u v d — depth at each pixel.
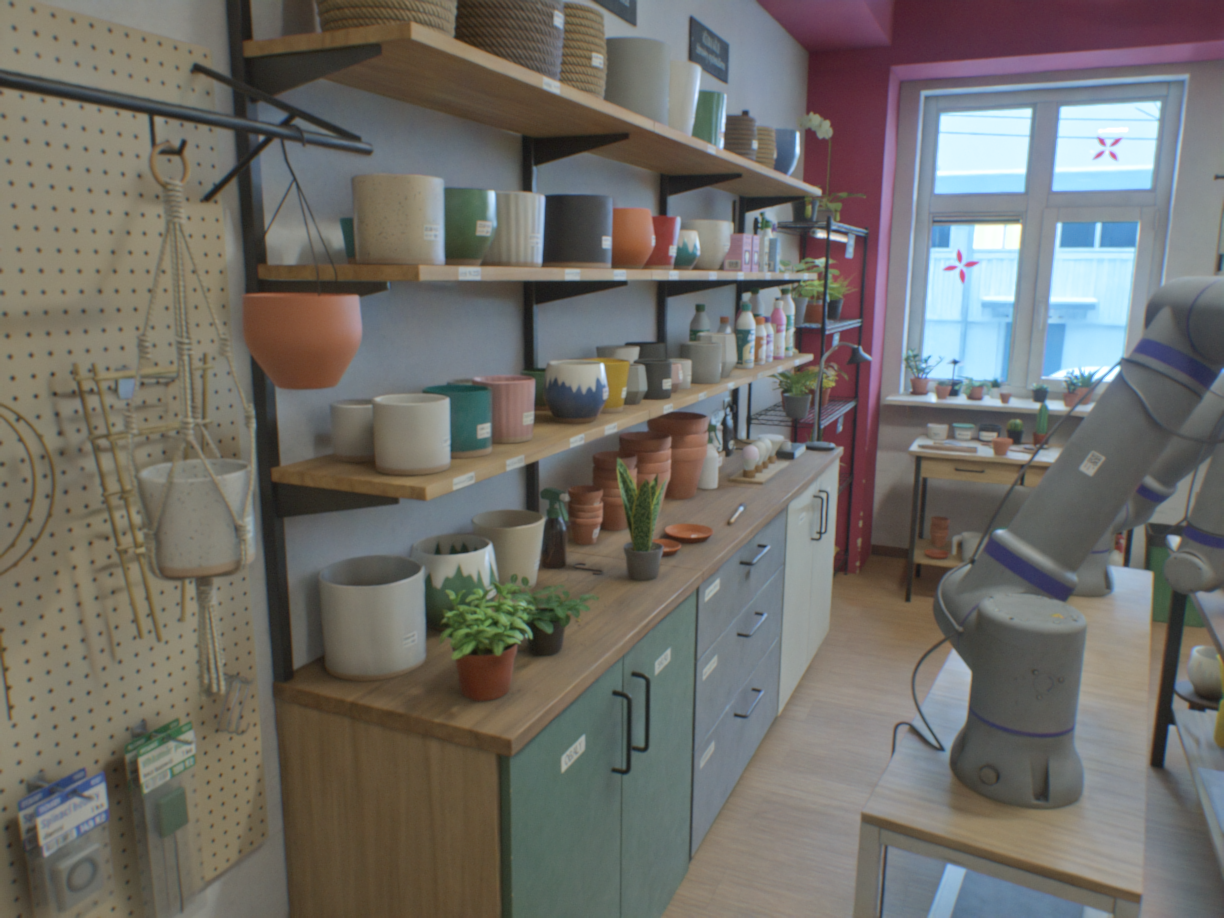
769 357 3.363
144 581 1.216
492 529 1.947
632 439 2.586
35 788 1.167
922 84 4.744
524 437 1.723
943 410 4.986
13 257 1.085
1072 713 1.408
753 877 2.439
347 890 1.580
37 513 1.140
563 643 1.732
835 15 3.896
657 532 2.482
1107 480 1.501
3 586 1.109
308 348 1.088
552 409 1.943
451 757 1.433
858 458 4.818
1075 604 2.277
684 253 2.502
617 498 2.450
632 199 2.763
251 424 1.020
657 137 2.114
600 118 1.863
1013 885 2.029
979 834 1.333
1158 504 2.387
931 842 1.342
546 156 2.138
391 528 1.831
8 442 1.099
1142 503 2.378
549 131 2.040
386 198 1.365
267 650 1.550
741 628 2.579
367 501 1.421
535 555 2.005
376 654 1.554
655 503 2.060
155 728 1.330
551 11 1.588
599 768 1.727
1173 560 2.190
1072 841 1.318
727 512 2.699
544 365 2.352
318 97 1.544
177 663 1.355
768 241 3.183
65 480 1.170
